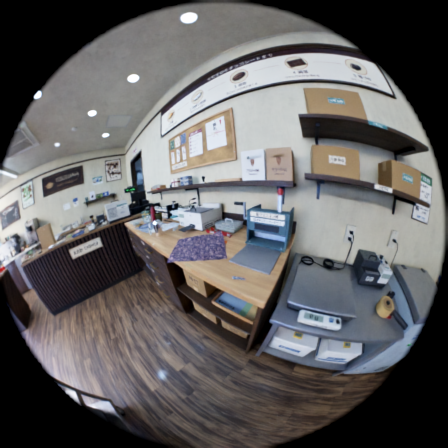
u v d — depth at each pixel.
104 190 2.446
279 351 0.536
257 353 0.611
